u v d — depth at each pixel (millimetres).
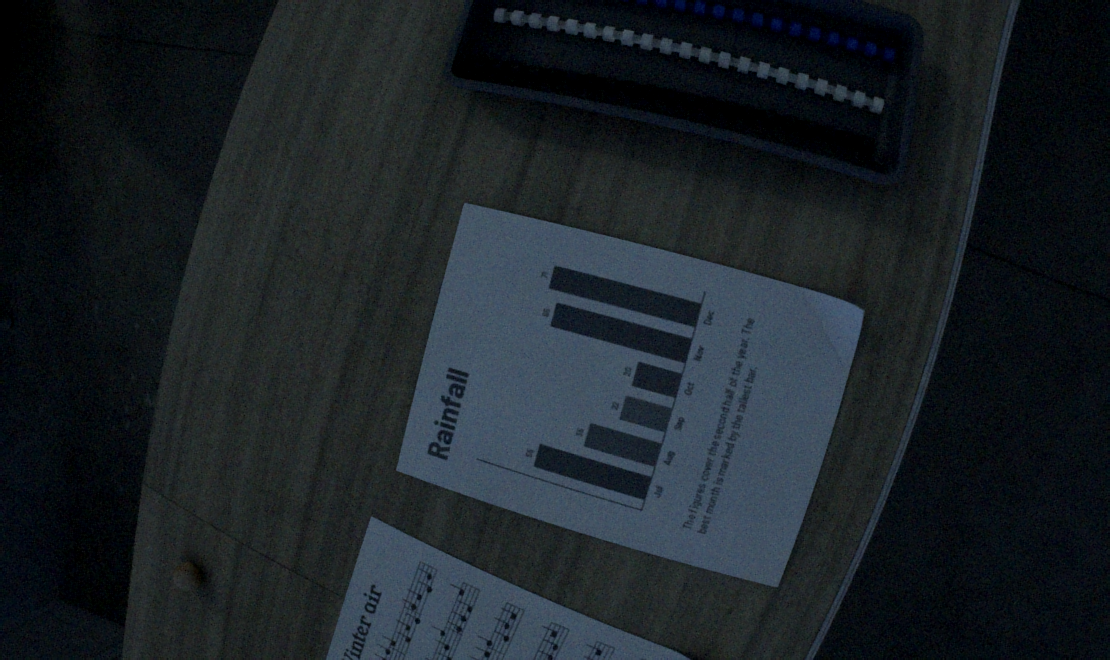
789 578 422
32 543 1761
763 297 426
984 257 1176
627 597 447
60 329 1714
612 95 447
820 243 419
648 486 443
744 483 429
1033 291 1149
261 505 512
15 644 1479
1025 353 1154
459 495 474
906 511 1213
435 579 477
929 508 1201
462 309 471
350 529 494
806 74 417
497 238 466
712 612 434
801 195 421
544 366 458
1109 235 1110
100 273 1671
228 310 519
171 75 1617
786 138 421
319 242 499
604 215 451
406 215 483
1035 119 1142
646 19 441
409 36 483
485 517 470
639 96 443
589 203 453
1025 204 1151
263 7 1548
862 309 396
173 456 534
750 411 428
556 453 457
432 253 478
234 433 518
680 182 440
